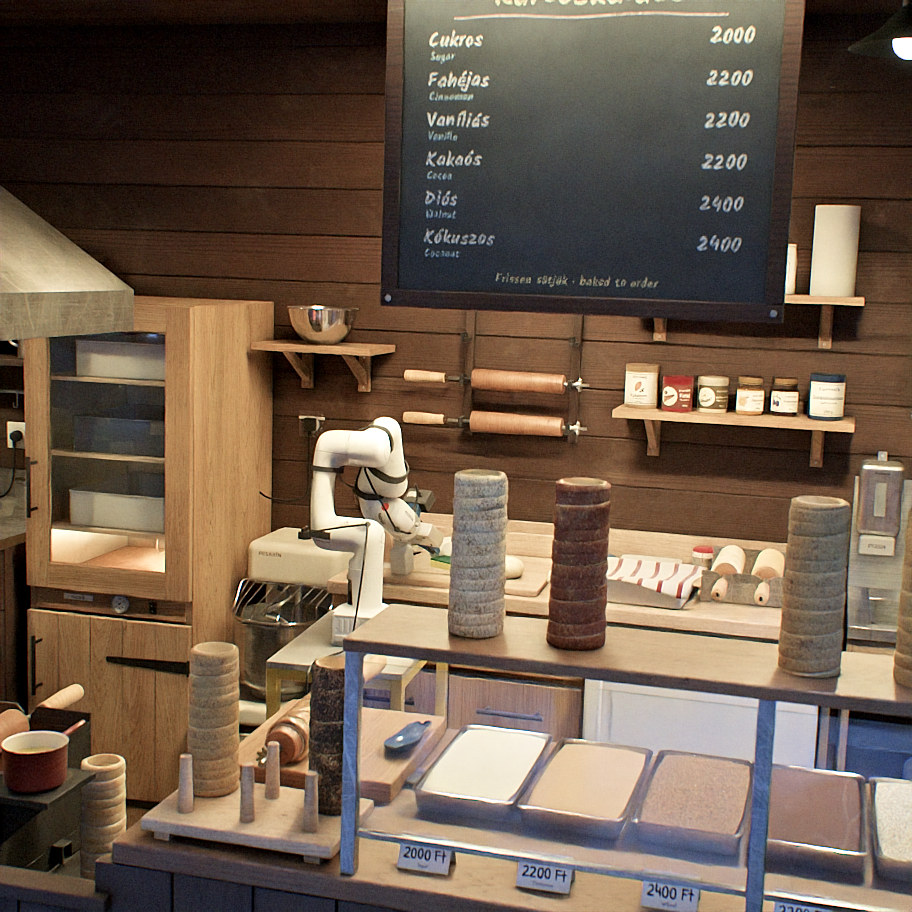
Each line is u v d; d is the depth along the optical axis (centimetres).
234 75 402.5
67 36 415.5
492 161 169.3
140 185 415.9
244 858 182.5
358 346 387.6
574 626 171.5
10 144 425.5
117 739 379.4
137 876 186.6
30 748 217.1
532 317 387.4
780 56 158.5
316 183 399.9
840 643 164.5
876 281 360.9
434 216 172.2
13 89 422.8
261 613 383.9
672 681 163.0
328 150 397.6
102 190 419.0
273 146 402.0
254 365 397.4
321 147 398.0
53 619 380.1
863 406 365.9
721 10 159.6
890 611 356.8
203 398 367.1
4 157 426.7
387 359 400.9
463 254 171.8
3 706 245.1
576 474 389.8
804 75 359.3
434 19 169.0
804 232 364.3
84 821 224.1
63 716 242.0
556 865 170.9
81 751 238.6
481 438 396.1
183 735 373.6
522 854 172.5
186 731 373.1
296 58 396.6
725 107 160.9
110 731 379.7
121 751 379.6
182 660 370.7
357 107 393.5
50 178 423.3
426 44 169.6
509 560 348.7
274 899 181.2
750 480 376.6
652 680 163.6
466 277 172.1
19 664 388.7
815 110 359.6
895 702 156.2
